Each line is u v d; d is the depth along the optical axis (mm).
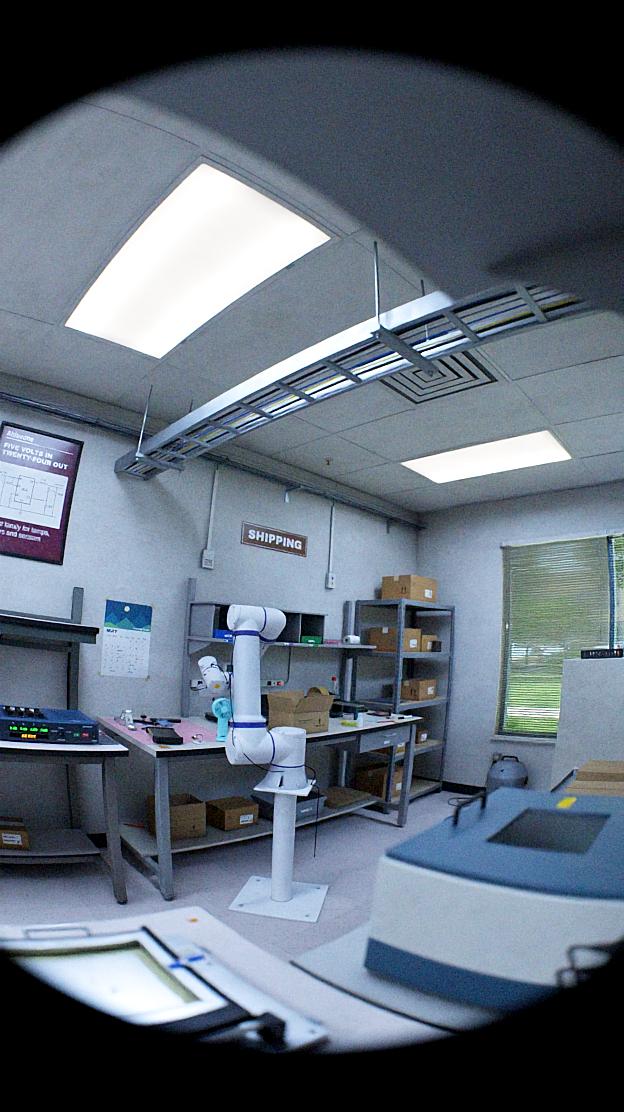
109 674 2484
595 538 3421
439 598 4422
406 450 3216
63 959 330
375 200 288
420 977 437
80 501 2474
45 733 1598
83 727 1723
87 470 2515
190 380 2386
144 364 2203
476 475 3568
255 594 3285
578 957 304
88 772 2277
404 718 3163
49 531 2325
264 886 2031
